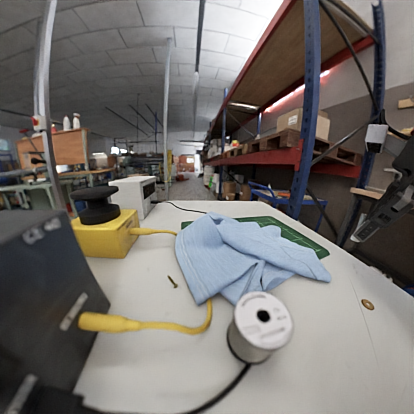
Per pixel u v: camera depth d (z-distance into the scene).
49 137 0.765
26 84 1.804
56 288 0.055
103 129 7.935
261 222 0.352
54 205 1.106
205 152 7.860
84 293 0.079
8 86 1.514
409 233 0.621
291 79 1.628
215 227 0.216
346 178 1.244
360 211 1.092
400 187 0.095
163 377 0.064
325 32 0.688
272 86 1.943
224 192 3.248
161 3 1.070
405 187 0.089
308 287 0.146
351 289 0.130
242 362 0.075
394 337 0.060
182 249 0.200
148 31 1.590
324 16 0.537
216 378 0.066
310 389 0.051
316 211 1.735
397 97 0.555
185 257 0.186
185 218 0.361
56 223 0.062
